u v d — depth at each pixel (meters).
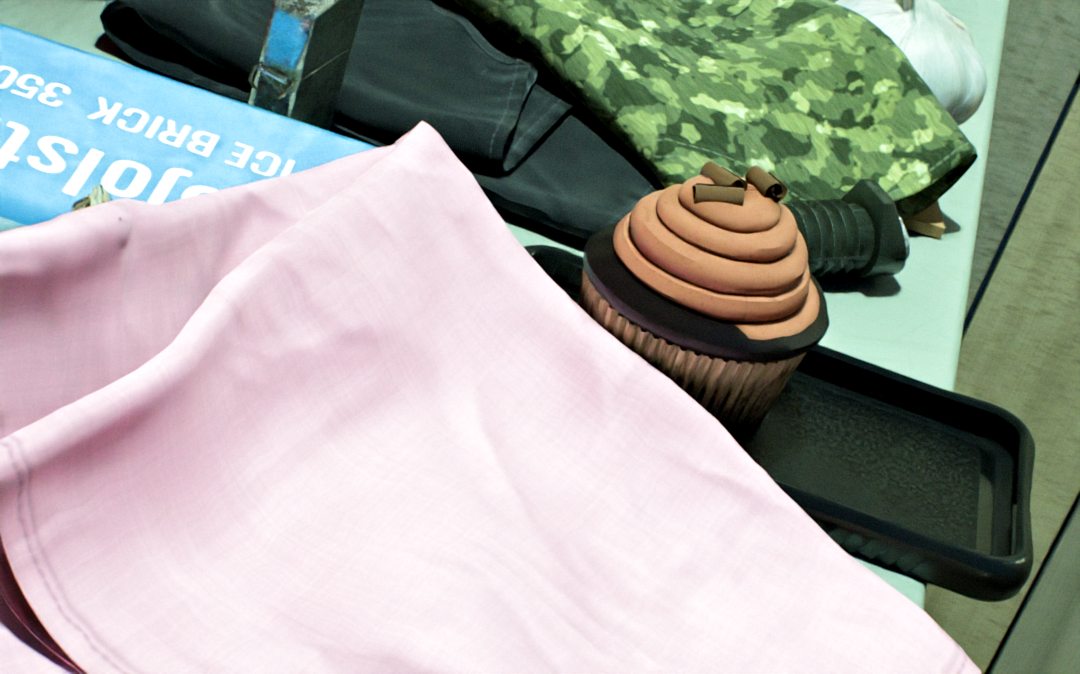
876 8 0.758
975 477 0.624
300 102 0.635
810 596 0.551
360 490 0.522
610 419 0.570
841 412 0.632
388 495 0.521
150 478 0.488
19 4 0.693
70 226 0.462
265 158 0.590
